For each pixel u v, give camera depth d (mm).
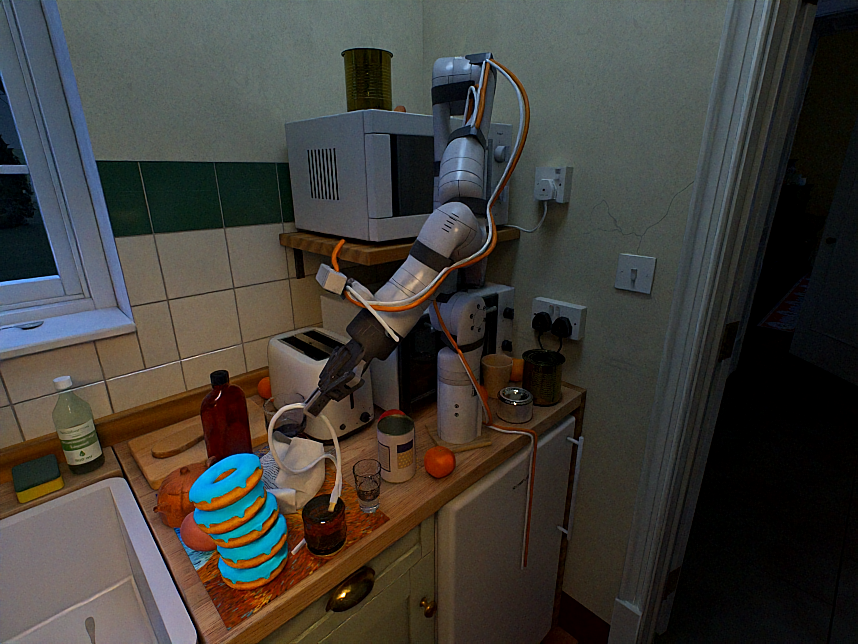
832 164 6539
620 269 1056
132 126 891
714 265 908
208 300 1072
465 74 725
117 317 994
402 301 572
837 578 1677
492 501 959
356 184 918
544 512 1177
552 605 1396
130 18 850
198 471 768
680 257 945
